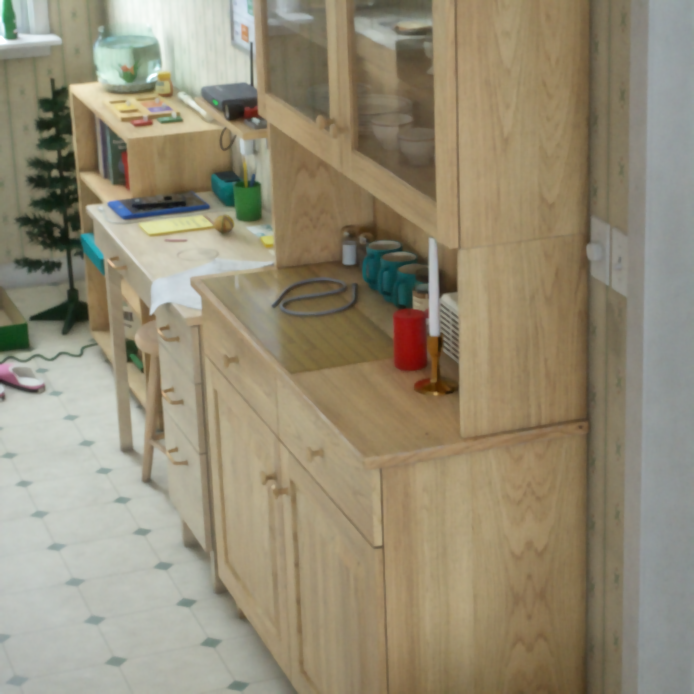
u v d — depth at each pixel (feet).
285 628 14.312
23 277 24.359
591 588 12.699
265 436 14.056
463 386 11.955
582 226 11.921
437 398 12.714
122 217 18.140
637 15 10.892
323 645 13.454
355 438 12.101
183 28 20.299
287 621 14.231
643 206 11.174
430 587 12.311
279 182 15.133
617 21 11.198
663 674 12.237
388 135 13.577
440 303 13.921
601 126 11.585
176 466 16.838
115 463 19.128
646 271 11.286
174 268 16.735
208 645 15.661
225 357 14.402
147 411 18.420
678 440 11.732
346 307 14.394
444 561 12.290
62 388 21.054
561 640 12.816
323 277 15.025
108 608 16.279
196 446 16.032
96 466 19.065
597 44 11.477
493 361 11.978
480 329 11.876
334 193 15.333
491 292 11.826
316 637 13.588
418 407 12.571
